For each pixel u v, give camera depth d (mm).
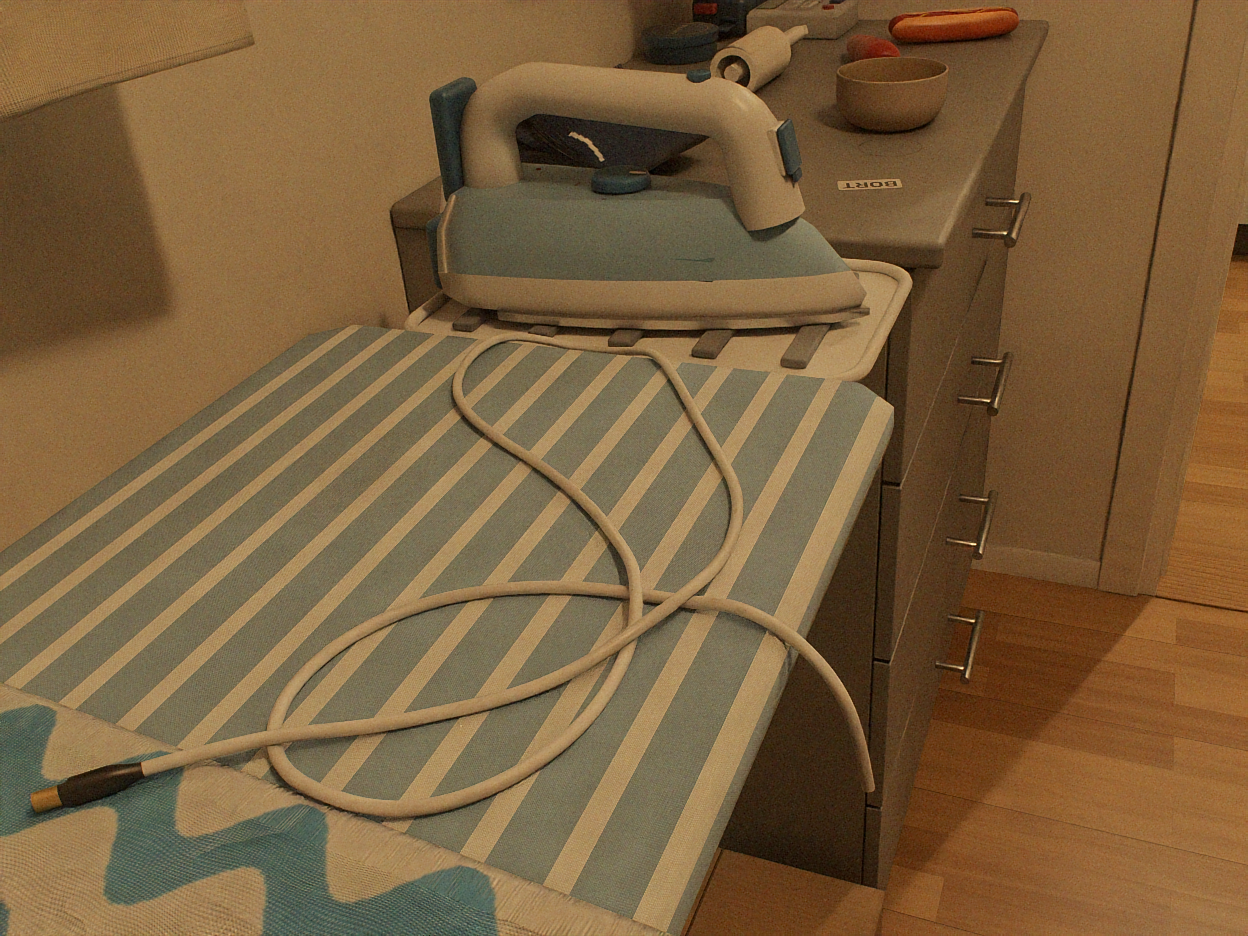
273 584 493
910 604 1111
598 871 354
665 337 729
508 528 517
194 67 764
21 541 537
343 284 946
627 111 693
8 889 355
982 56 1287
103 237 715
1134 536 1765
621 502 529
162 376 776
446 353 679
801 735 1120
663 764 389
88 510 555
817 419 582
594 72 699
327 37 884
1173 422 1665
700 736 399
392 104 974
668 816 370
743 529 504
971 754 1561
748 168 679
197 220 786
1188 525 1969
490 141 739
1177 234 1524
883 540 974
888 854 1245
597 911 337
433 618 466
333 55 894
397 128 985
